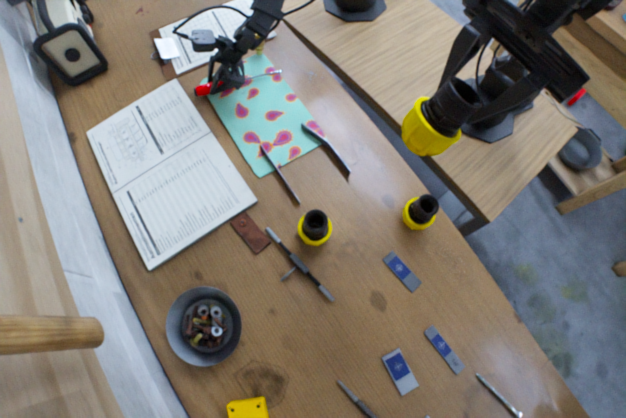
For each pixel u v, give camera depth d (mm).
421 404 581
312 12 978
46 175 578
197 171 729
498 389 584
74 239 565
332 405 584
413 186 727
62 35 710
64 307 367
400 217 704
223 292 617
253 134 767
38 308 320
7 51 663
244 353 618
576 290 1504
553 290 1508
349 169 714
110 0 958
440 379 595
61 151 707
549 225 1622
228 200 706
